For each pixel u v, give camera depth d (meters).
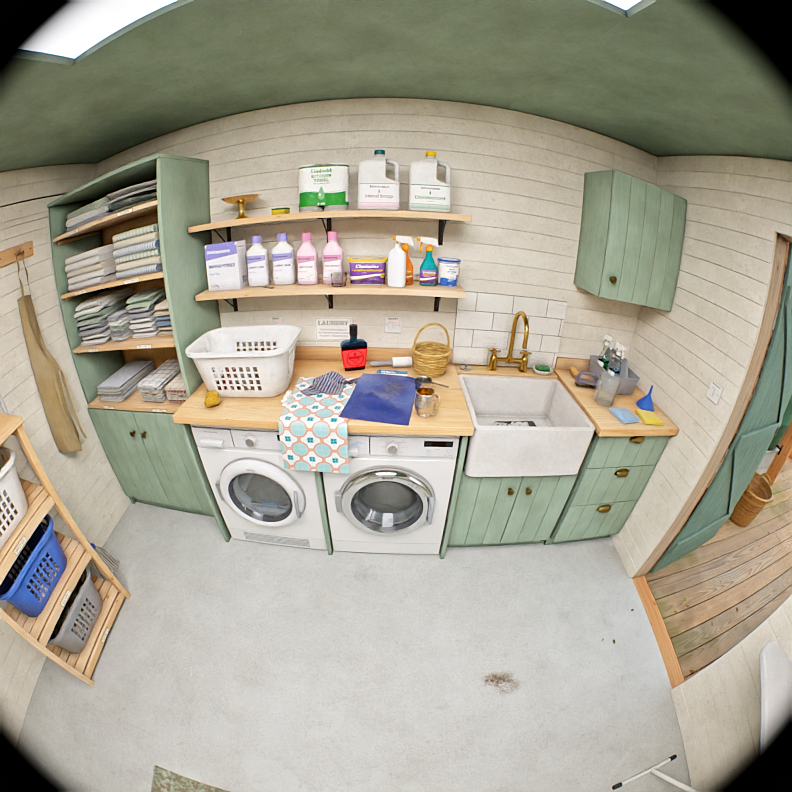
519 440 1.418
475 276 1.683
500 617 1.509
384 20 0.540
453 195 1.484
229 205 1.499
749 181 0.647
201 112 1.093
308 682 1.196
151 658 1.116
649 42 0.329
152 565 1.617
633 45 0.378
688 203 1.102
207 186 1.416
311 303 1.774
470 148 1.357
